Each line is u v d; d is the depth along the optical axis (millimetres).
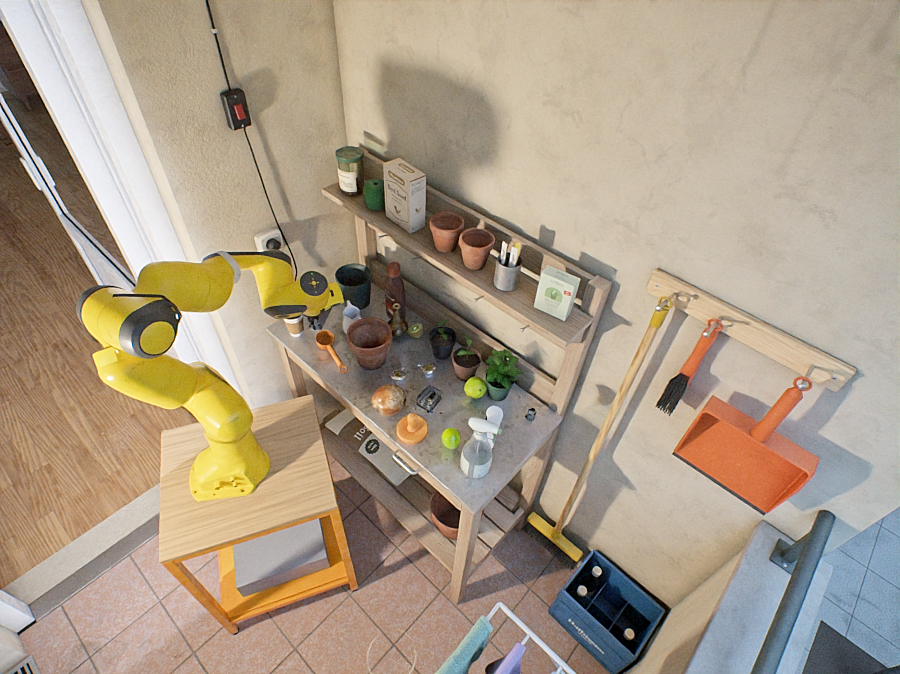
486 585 2027
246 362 1834
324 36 1407
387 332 1616
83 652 1795
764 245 944
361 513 2198
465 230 1335
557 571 2080
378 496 2024
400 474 2024
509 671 949
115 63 1120
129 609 1895
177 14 1123
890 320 867
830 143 798
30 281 3059
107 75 1169
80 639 1823
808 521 1196
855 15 705
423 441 1466
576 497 1716
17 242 3300
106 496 2184
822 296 921
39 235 3362
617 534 1767
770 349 1023
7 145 3770
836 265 880
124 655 1796
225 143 1356
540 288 1222
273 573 1774
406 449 1445
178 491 1464
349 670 1804
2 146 4107
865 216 816
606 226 1154
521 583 2040
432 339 1662
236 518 1420
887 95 725
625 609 1933
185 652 1812
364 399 1555
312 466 1542
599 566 1910
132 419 2450
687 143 943
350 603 1953
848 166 798
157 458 2319
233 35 1231
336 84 1514
